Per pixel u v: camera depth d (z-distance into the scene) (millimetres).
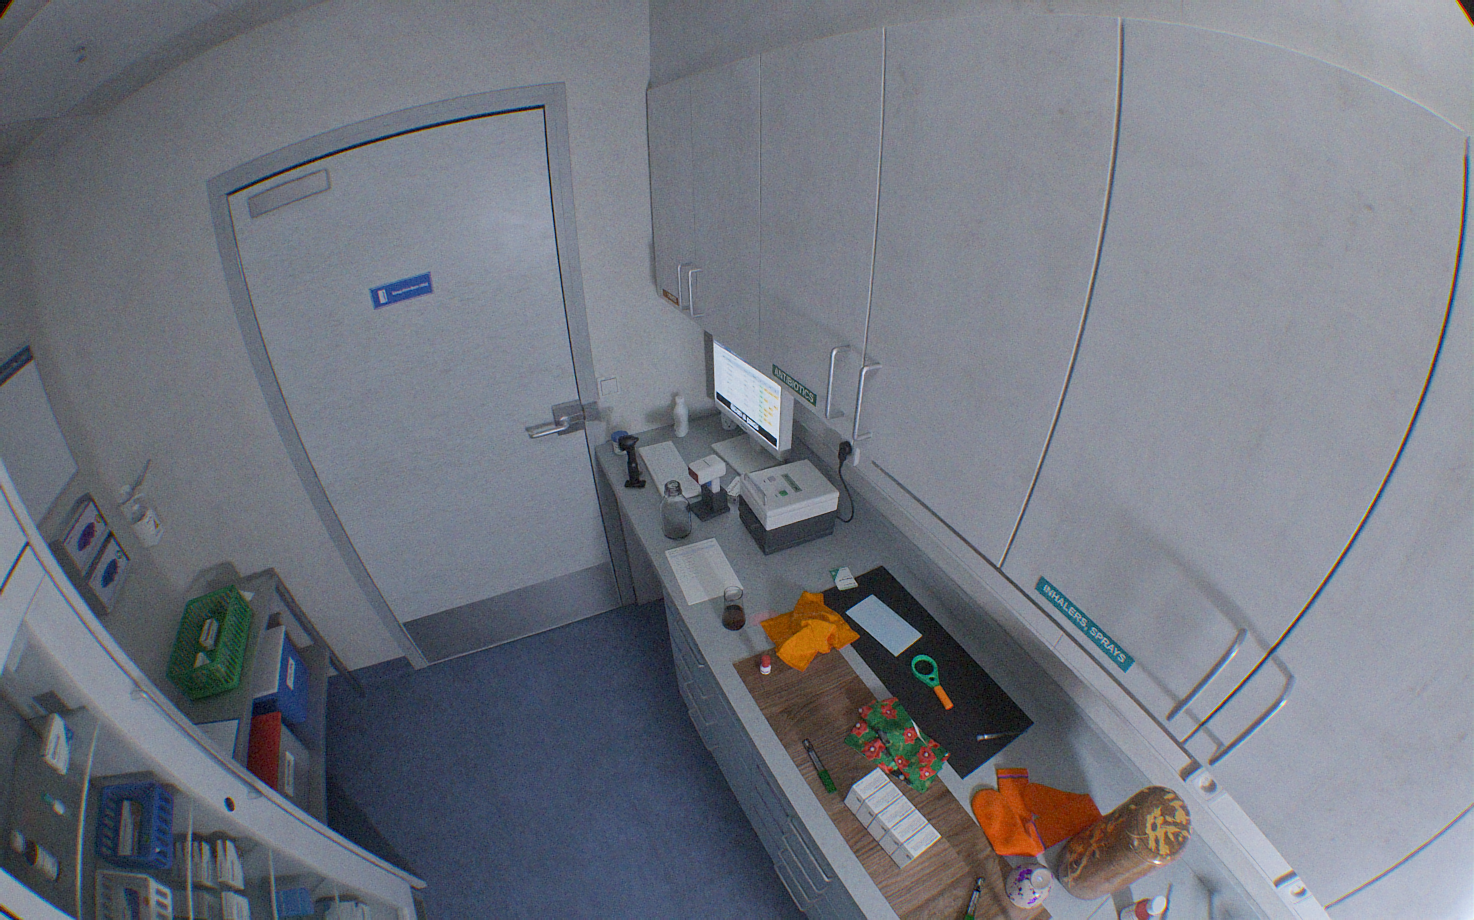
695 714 1775
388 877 1092
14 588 203
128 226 666
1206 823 598
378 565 1723
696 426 2011
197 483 1192
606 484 2027
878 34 529
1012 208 484
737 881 1424
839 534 1510
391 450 1539
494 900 1292
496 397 1633
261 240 980
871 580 1358
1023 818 794
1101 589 513
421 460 1613
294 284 1107
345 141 970
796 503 1373
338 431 1408
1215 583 370
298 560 1548
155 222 730
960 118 490
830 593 1325
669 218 1408
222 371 1099
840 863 777
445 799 1585
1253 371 296
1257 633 324
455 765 1712
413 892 1201
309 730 1387
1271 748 296
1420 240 99
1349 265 176
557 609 2259
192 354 1008
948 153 530
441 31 924
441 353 1464
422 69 970
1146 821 531
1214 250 295
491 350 1540
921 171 580
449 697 1970
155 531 1020
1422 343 127
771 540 1408
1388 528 184
